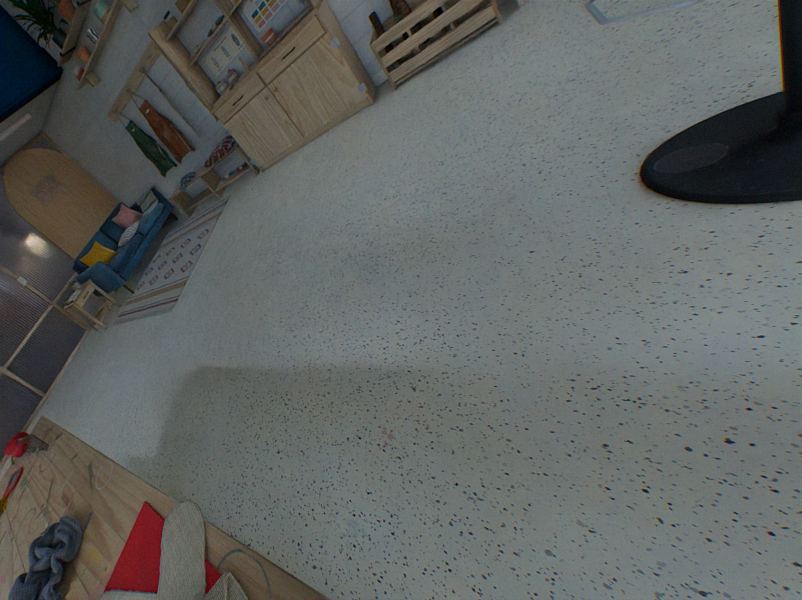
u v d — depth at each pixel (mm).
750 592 475
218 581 344
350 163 2096
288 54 2342
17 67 3367
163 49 2750
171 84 3280
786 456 516
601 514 607
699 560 516
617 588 551
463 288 1059
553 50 1417
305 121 2682
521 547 651
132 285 4298
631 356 702
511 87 1464
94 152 4562
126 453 1910
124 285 3915
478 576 668
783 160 699
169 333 2511
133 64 3296
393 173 1704
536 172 1124
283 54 2386
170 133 3701
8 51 3369
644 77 1054
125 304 3949
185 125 3575
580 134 1093
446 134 1589
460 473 786
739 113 805
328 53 2263
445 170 1444
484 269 1048
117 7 2841
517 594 620
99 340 3822
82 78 3480
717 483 544
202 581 362
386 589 755
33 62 3492
